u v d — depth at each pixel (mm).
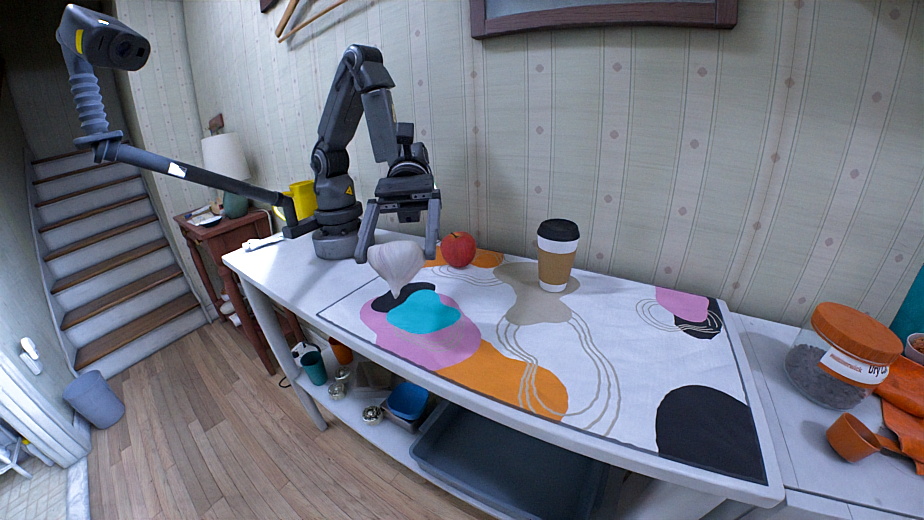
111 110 1749
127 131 1796
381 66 439
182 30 1100
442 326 394
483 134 537
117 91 1741
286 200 526
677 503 223
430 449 660
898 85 155
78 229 1322
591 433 233
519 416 260
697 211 388
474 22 422
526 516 442
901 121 167
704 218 385
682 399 247
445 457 645
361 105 499
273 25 709
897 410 160
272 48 754
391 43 544
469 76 497
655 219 432
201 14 946
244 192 439
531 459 625
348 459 925
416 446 604
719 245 385
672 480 188
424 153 472
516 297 450
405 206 411
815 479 146
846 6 159
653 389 266
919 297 172
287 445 952
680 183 387
